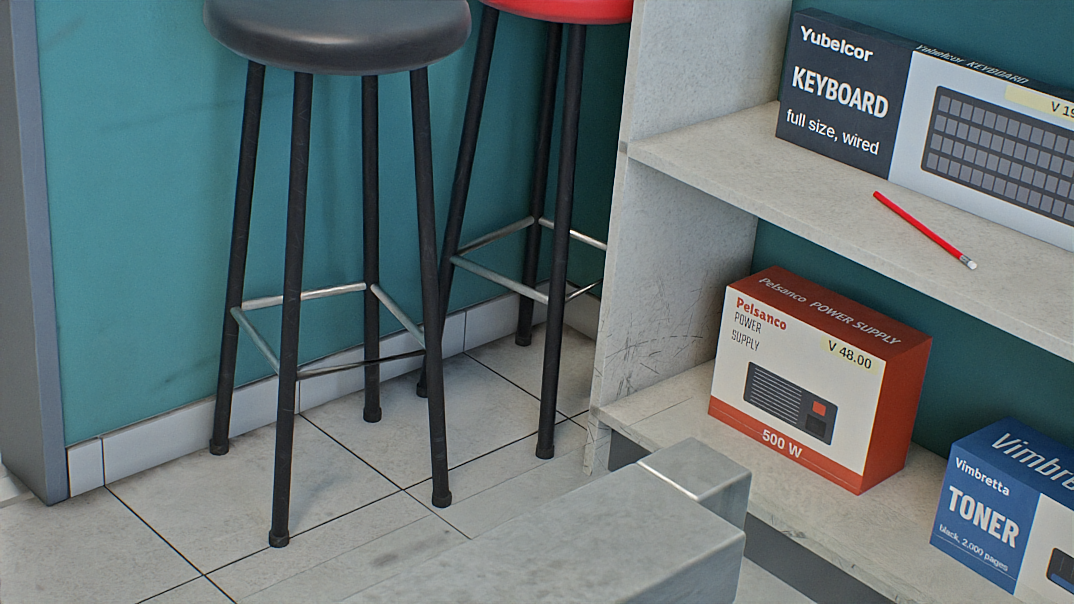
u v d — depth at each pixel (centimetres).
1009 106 175.0
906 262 169.3
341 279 220.6
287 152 205.3
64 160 183.4
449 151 225.2
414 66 173.2
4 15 171.7
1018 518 177.9
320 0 175.4
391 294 228.5
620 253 200.5
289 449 191.8
